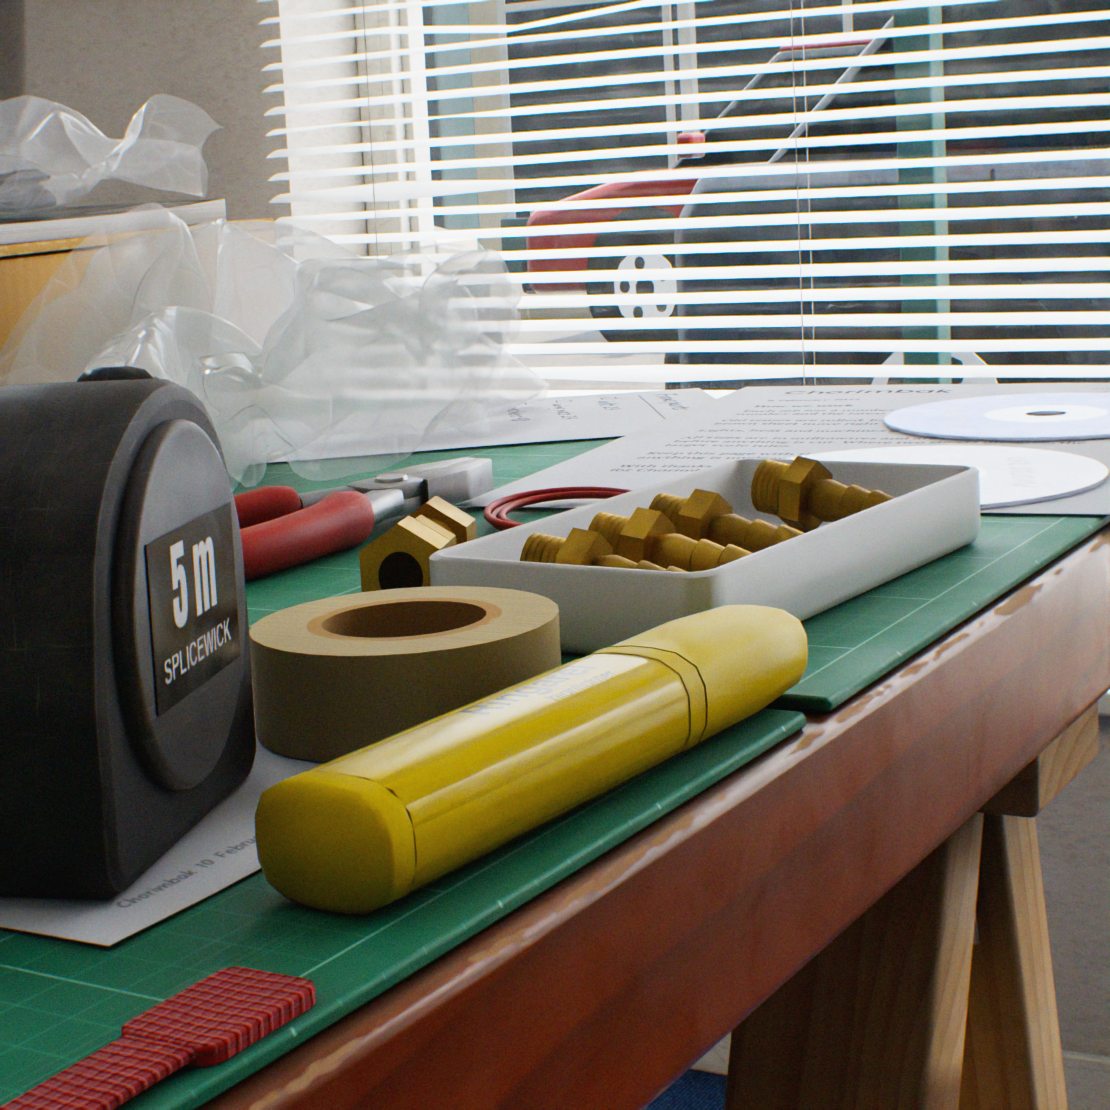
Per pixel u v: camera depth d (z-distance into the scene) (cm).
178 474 33.0
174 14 236.0
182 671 32.9
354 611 41.6
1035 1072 72.7
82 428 31.9
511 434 82.9
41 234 86.0
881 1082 63.8
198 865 32.9
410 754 31.8
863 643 45.0
